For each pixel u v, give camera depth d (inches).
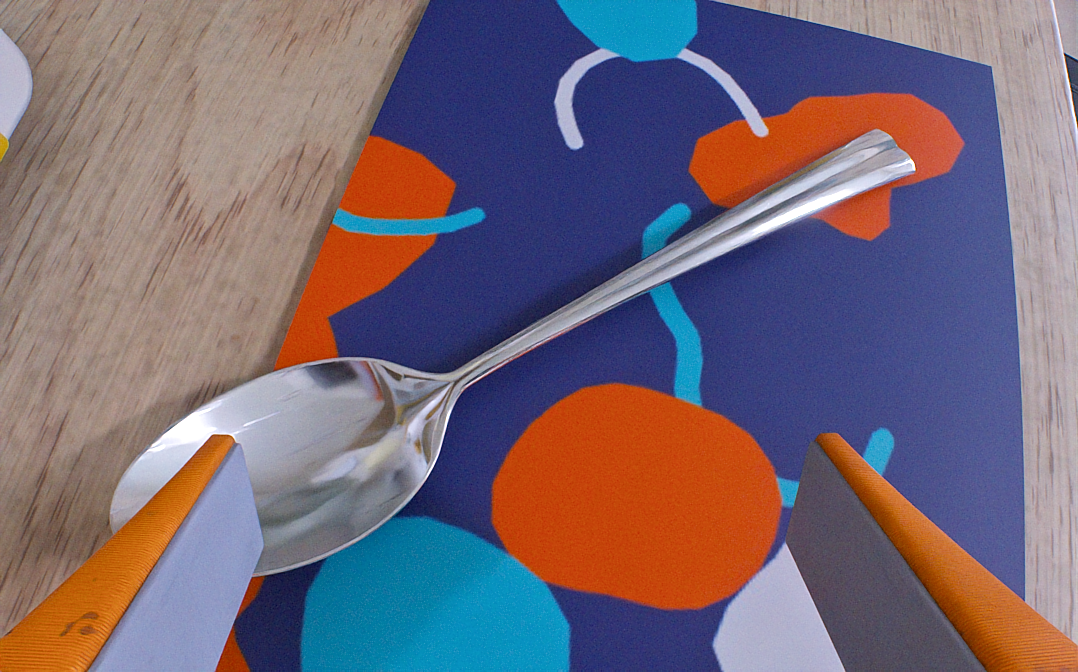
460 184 6.84
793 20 7.90
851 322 6.32
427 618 5.24
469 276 6.43
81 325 6.32
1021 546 5.49
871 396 6.03
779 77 7.51
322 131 7.27
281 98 7.45
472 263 6.48
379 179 6.85
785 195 6.45
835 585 3.42
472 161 6.95
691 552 5.48
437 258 6.50
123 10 8.05
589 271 6.47
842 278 6.50
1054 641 2.33
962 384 6.09
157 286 6.50
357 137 7.24
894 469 5.76
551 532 5.53
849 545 3.30
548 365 6.10
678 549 5.48
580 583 5.37
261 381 5.54
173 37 7.85
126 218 6.81
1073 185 7.23
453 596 5.31
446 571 5.38
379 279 6.40
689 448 5.82
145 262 6.60
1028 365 6.33
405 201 6.75
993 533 5.54
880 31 8.09
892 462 5.79
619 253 6.56
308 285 6.36
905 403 6.00
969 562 2.77
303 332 6.18
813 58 7.65
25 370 6.12
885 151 6.94
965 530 5.55
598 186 6.85
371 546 5.45
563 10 7.85
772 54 7.65
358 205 6.72
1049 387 6.24
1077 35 55.12
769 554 5.47
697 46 7.66
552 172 6.91
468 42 7.61
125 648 2.37
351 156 7.14
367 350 6.12
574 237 6.62
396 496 5.35
